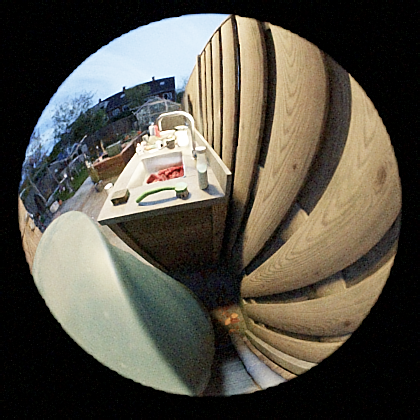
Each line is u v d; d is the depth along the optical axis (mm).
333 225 122
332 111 75
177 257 881
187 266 1119
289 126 170
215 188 507
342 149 93
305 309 150
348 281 76
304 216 207
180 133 823
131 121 6035
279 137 210
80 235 98
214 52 247
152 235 603
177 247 757
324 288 127
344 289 73
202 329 177
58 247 63
